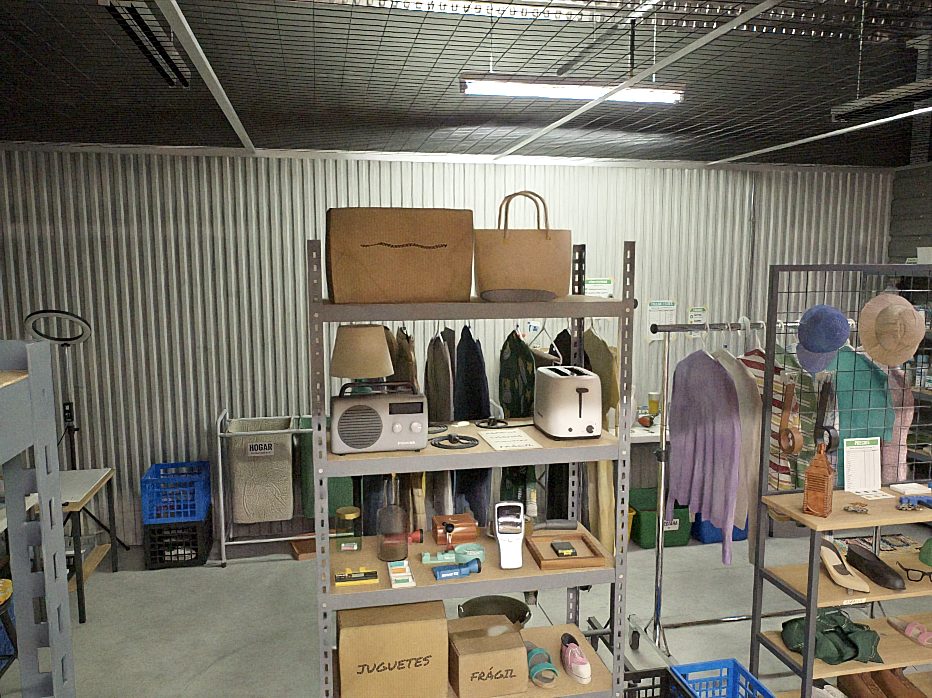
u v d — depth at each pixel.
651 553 4.398
